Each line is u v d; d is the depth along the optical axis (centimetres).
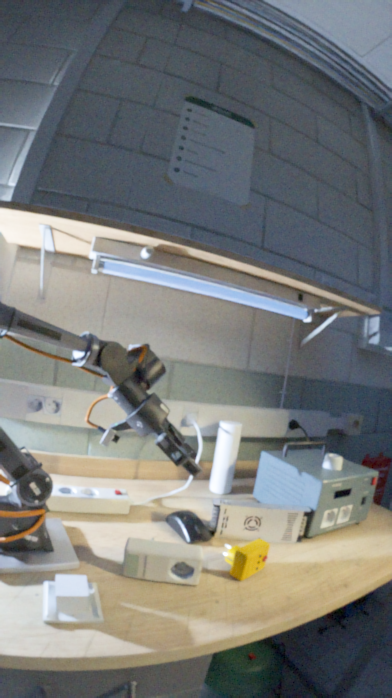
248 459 100.1
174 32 86.3
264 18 83.6
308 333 108.3
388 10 63.5
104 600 34.4
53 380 77.9
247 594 39.7
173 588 39.9
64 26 70.3
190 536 54.4
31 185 70.0
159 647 27.2
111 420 78.0
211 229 93.4
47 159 74.1
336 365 114.2
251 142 98.8
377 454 127.6
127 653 25.4
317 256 109.9
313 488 59.8
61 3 68.0
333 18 78.8
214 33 93.0
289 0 75.5
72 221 54.6
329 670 79.9
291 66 108.5
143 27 81.5
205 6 86.3
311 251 108.8
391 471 134.0
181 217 89.7
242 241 98.0
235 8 85.6
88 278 80.3
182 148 89.0
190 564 42.5
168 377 89.7
